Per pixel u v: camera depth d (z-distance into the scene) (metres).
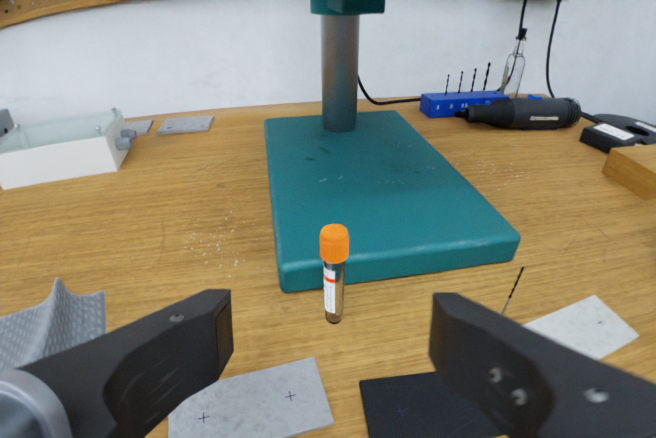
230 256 0.306
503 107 0.515
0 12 0.448
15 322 0.242
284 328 0.245
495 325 0.101
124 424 0.077
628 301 0.259
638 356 0.219
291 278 0.259
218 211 0.362
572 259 0.300
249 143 0.500
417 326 0.246
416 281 0.281
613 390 0.067
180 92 0.613
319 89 0.658
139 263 0.299
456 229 0.286
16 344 0.225
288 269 0.254
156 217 0.354
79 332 0.235
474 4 0.610
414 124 0.558
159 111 0.625
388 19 0.604
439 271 0.287
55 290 0.239
